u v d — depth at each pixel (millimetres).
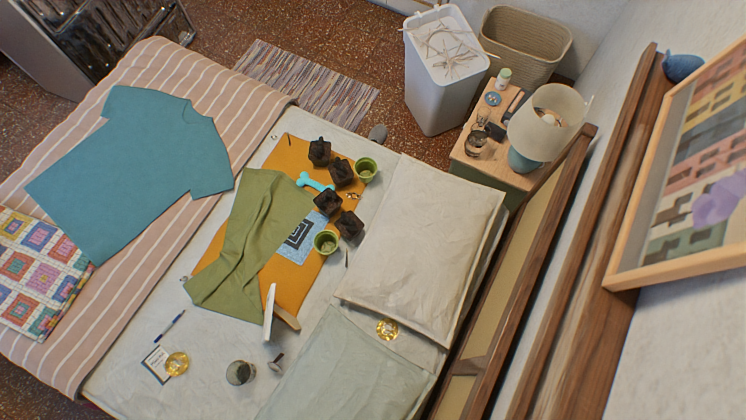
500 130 1660
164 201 1625
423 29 1999
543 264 1115
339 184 1624
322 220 1616
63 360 1405
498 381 996
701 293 432
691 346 408
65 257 1523
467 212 1485
